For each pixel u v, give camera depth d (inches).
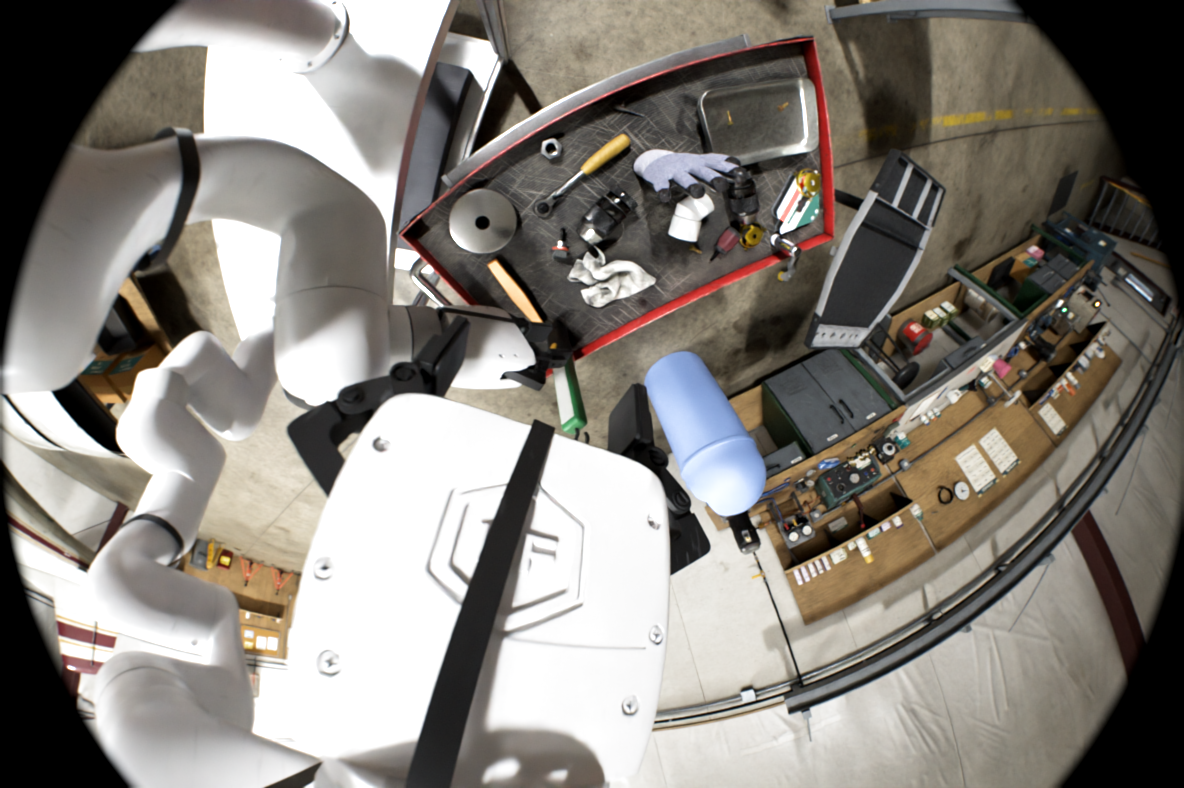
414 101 9.59
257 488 81.84
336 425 3.24
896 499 65.26
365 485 2.34
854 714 46.98
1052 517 29.42
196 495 6.80
